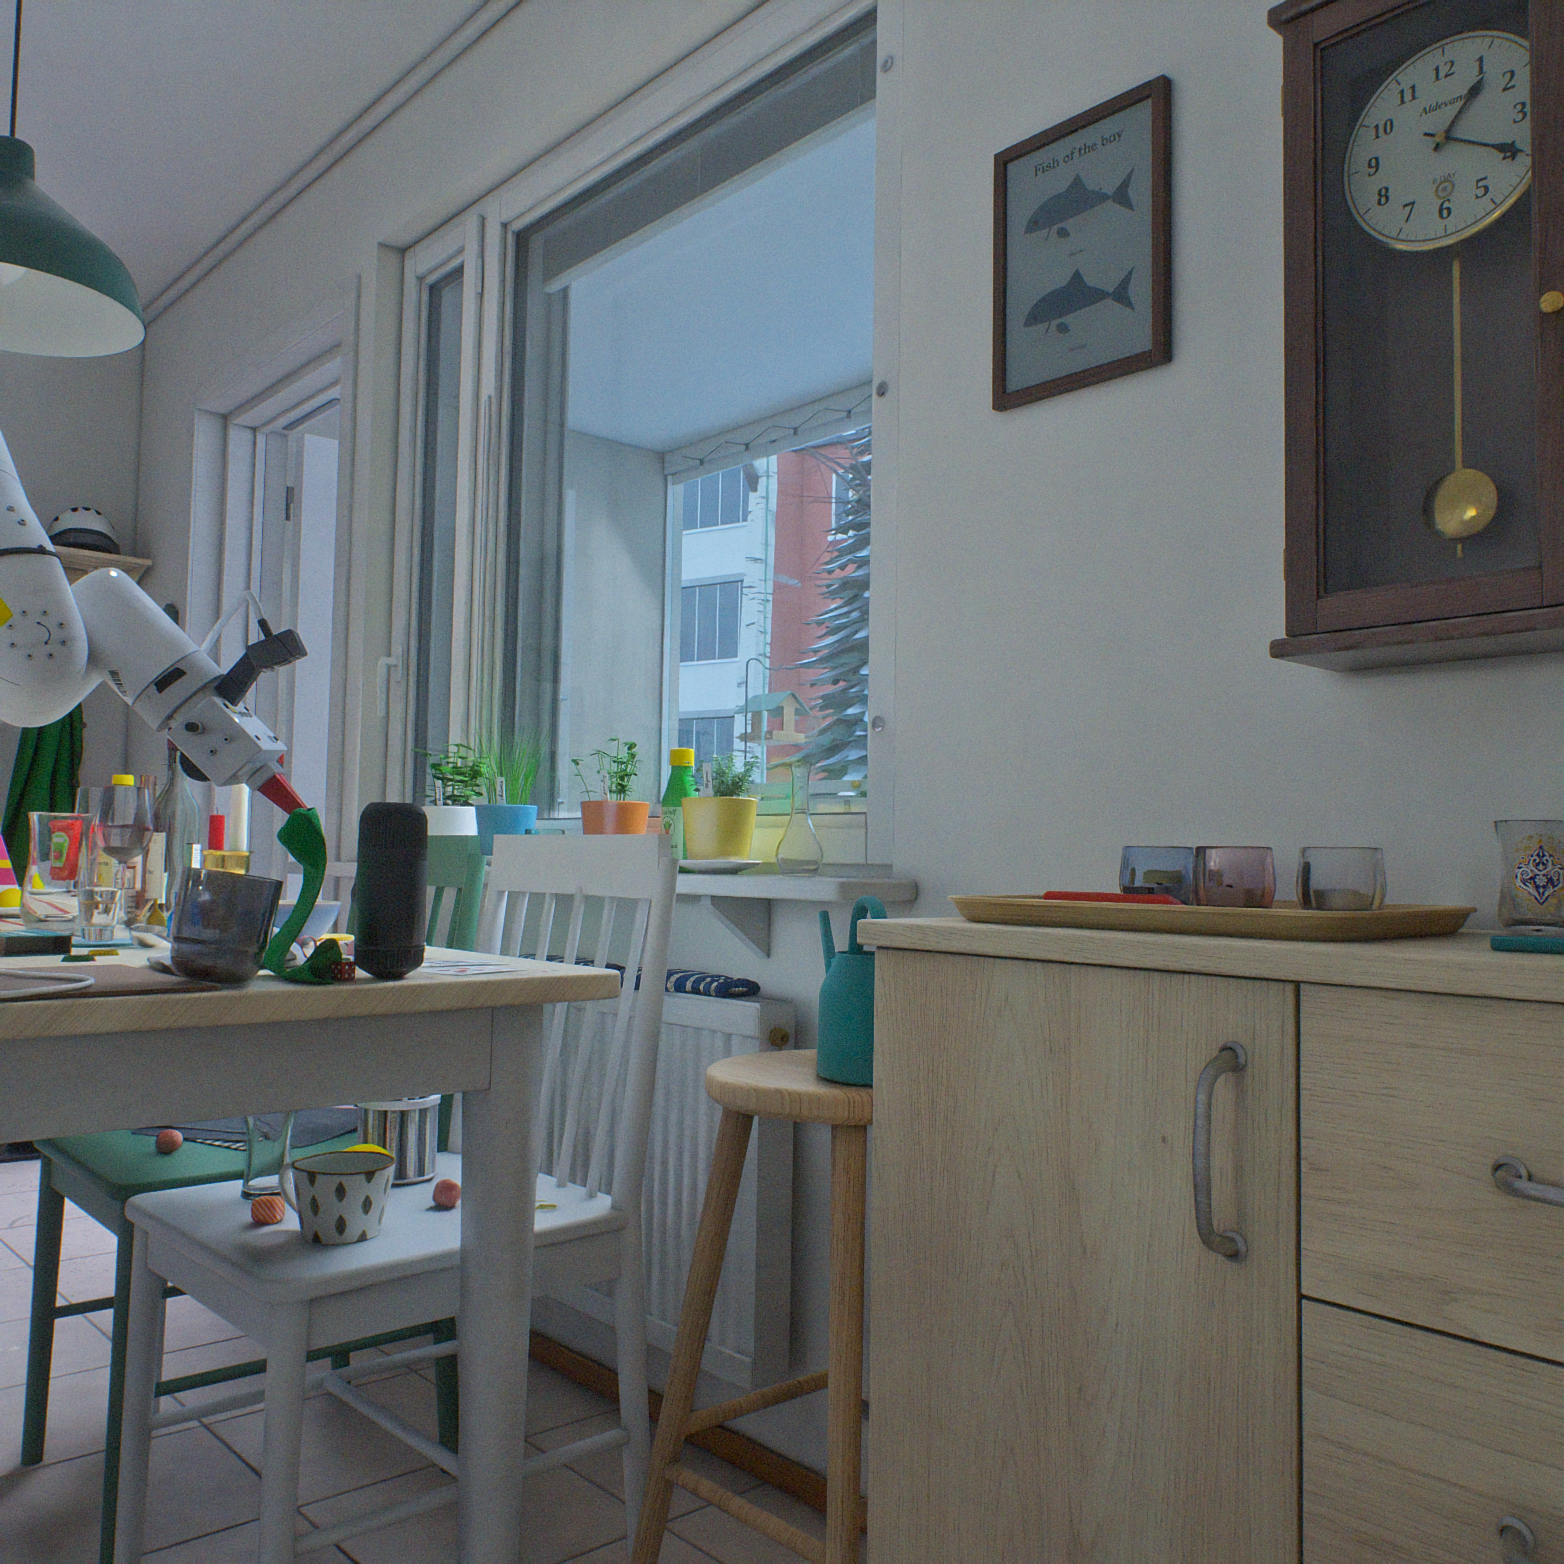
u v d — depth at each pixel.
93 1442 1.967
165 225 3.643
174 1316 2.502
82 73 2.933
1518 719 1.214
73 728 3.983
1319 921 0.969
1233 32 1.464
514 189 2.692
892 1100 1.177
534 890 1.816
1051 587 1.605
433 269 2.961
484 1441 1.290
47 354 1.903
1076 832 1.561
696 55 2.291
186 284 3.954
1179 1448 0.957
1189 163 1.496
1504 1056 0.812
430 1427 2.038
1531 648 1.172
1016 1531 1.057
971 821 1.678
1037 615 1.619
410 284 3.014
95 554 3.933
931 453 1.759
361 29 2.759
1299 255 1.260
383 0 2.664
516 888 1.841
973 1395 1.095
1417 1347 0.841
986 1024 1.105
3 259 1.601
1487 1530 0.806
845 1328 1.286
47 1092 1.049
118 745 4.197
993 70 1.715
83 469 4.156
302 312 3.314
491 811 2.344
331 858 3.027
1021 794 1.622
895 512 1.866
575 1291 2.086
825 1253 1.827
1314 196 1.254
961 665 1.703
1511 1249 0.804
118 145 3.232
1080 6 1.618
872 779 1.873
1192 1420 0.951
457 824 2.498
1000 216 1.672
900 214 1.890
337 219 3.216
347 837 2.999
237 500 3.903
